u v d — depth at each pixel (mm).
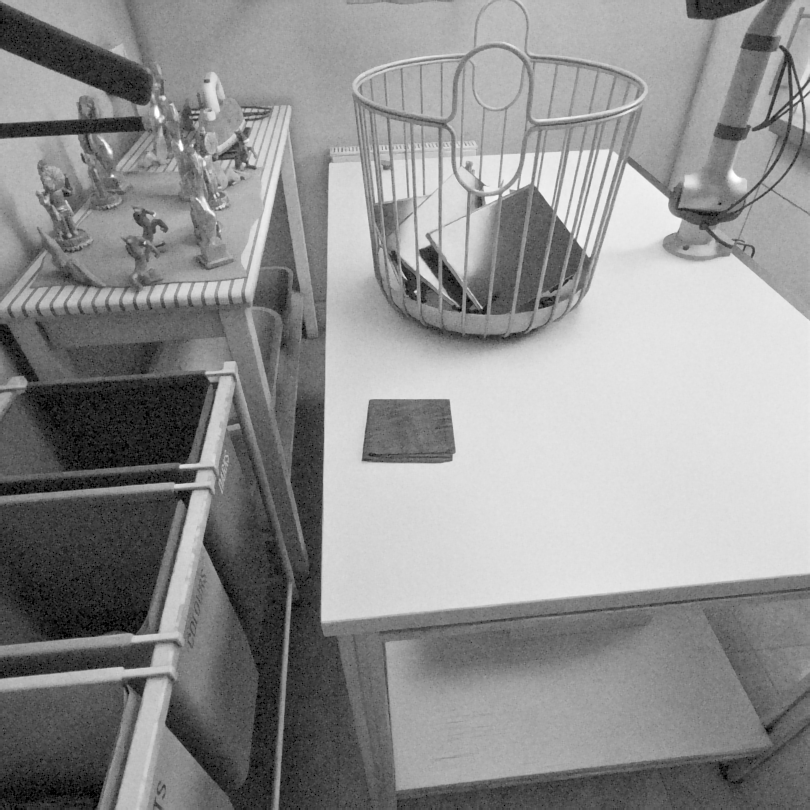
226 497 937
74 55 425
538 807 1124
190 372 919
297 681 1315
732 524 614
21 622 858
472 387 796
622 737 1005
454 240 862
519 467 681
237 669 920
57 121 458
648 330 895
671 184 2139
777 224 1609
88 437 990
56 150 1191
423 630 590
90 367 1265
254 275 987
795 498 639
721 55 1793
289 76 1801
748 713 1032
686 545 595
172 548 690
